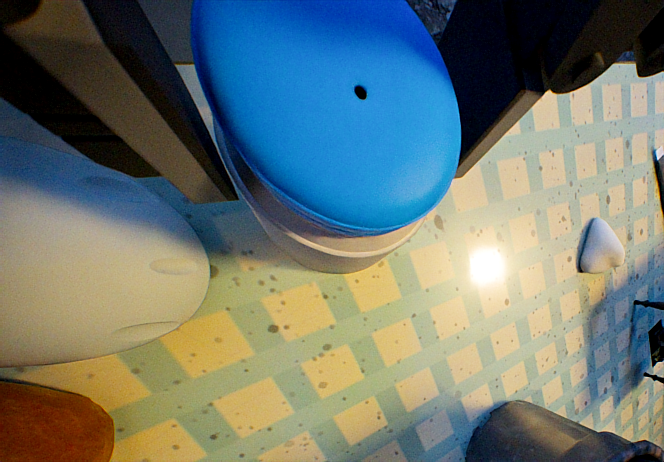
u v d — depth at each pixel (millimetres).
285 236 63
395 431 173
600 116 207
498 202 177
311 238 61
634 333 304
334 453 156
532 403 227
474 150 62
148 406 111
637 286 287
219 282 114
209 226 109
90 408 92
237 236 114
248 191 55
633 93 221
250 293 120
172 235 80
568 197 208
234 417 127
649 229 275
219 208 110
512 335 208
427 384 178
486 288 186
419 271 159
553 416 190
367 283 145
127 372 106
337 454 157
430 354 174
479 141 58
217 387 121
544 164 189
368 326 150
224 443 127
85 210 61
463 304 179
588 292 246
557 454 150
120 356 104
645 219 268
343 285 139
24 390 80
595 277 246
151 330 83
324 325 139
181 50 353
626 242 260
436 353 177
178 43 350
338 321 142
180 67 97
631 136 231
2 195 51
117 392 106
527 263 201
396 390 167
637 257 275
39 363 66
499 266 188
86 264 60
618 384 310
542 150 186
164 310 80
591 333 261
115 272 65
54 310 57
